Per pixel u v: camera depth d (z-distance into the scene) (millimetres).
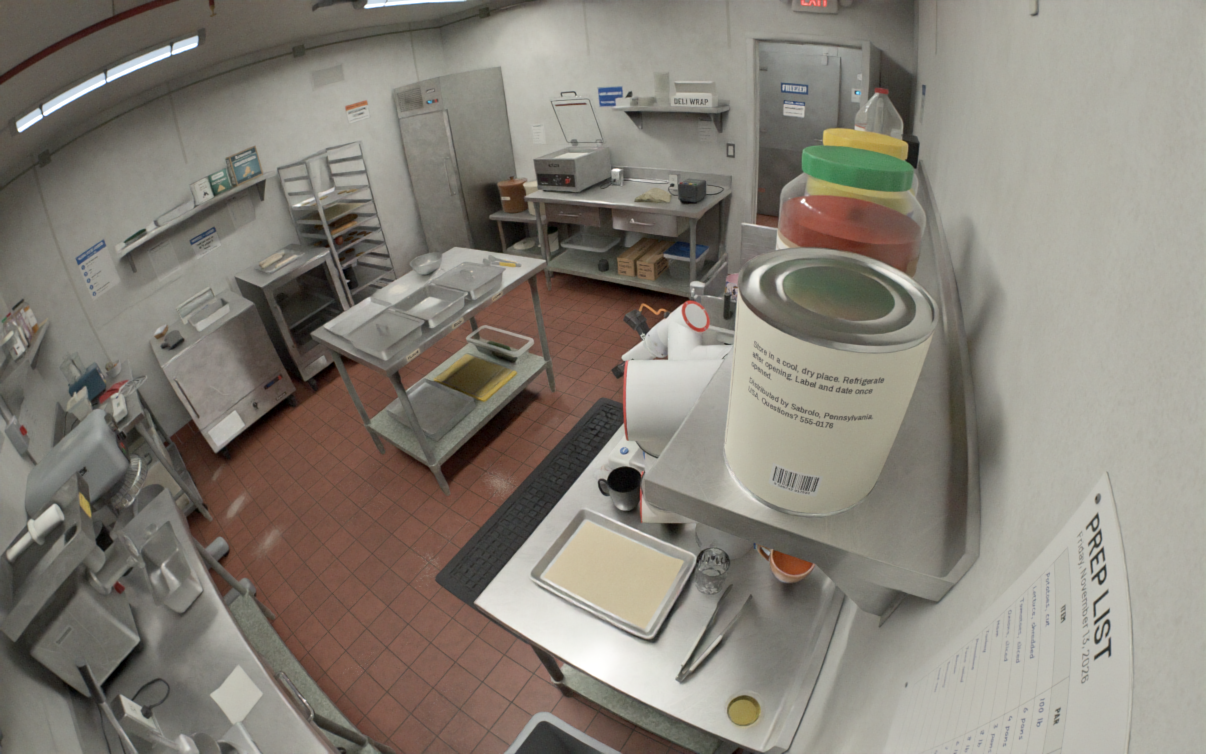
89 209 1728
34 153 1144
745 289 342
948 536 328
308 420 2988
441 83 3355
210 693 704
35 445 1145
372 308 2275
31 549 541
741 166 3345
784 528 368
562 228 4622
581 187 3570
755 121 3109
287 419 3012
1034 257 290
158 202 2235
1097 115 159
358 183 3797
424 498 2387
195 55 1738
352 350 1952
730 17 2682
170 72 1761
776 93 4562
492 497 2376
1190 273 85
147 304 2367
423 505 2347
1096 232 177
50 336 1637
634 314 1205
